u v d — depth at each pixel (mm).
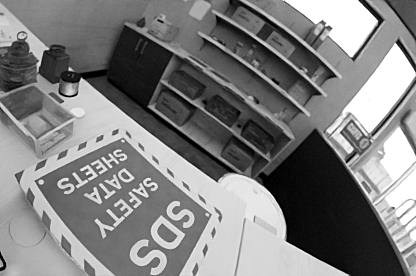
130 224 236
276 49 1673
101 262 170
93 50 1745
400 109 1649
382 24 1330
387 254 529
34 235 161
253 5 1503
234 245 379
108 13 1533
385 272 475
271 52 1732
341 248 824
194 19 1957
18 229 147
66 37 1262
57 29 1100
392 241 545
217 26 1938
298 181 1794
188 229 290
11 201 162
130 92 2126
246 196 848
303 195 1562
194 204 343
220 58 2106
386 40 1384
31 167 184
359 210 882
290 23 1709
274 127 2290
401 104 1653
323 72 1841
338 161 1375
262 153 2082
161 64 1877
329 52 1718
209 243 290
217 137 2562
